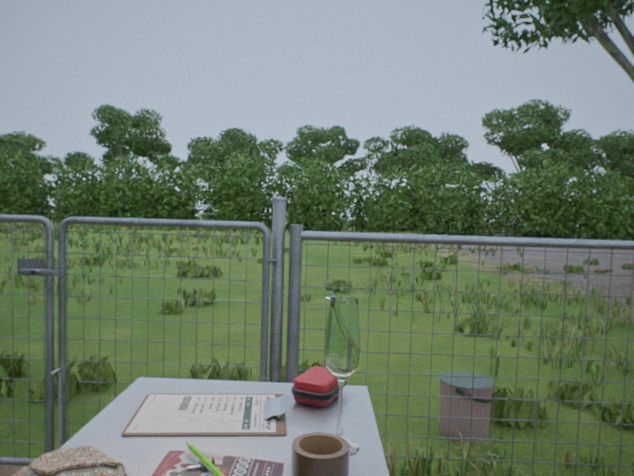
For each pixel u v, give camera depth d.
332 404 1.189
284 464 0.900
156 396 1.196
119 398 1.188
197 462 0.830
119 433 1.004
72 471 0.800
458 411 2.948
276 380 2.355
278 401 1.151
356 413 1.139
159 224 2.299
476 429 2.936
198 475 0.797
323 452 0.915
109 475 0.792
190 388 1.268
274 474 0.815
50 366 2.359
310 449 0.912
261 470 0.823
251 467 0.829
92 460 0.818
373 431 1.048
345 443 0.883
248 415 1.101
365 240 2.313
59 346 2.349
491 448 2.406
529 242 2.284
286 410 1.145
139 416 1.079
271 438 1.002
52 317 2.351
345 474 0.852
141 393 1.224
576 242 2.280
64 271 2.334
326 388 1.160
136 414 1.091
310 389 1.166
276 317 2.335
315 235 2.315
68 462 0.815
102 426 1.034
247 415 1.100
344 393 1.264
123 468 0.815
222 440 0.987
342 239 2.315
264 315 2.309
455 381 3.023
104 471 0.799
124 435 0.991
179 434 1.000
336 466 0.834
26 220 2.318
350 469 0.889
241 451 0.944
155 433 1.002
